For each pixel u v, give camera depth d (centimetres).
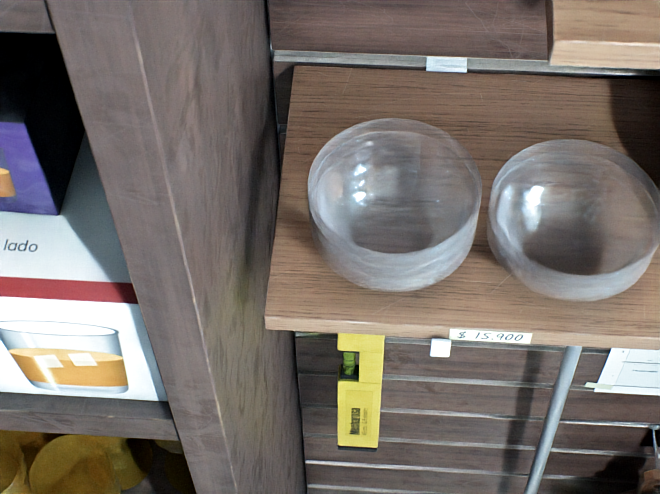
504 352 130.9
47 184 68.0
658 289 79.0
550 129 87.6
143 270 60.1
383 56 92.4
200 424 76.2
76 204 71.2
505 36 88.2
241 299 82.7
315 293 79.4
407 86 90.5
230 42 70.8
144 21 46.4
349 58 92.4
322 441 156.1
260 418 100.4
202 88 61.3
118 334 69.8
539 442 137.3
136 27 45.0
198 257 62.7
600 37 54.0
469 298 78.9
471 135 87.4
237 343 81.7
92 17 44.4
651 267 80.1
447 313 78.3
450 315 78.2
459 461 158.3
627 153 86.1
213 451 80.0
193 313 63.6
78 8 44.0
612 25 54.5
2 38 67.1
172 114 53.3
